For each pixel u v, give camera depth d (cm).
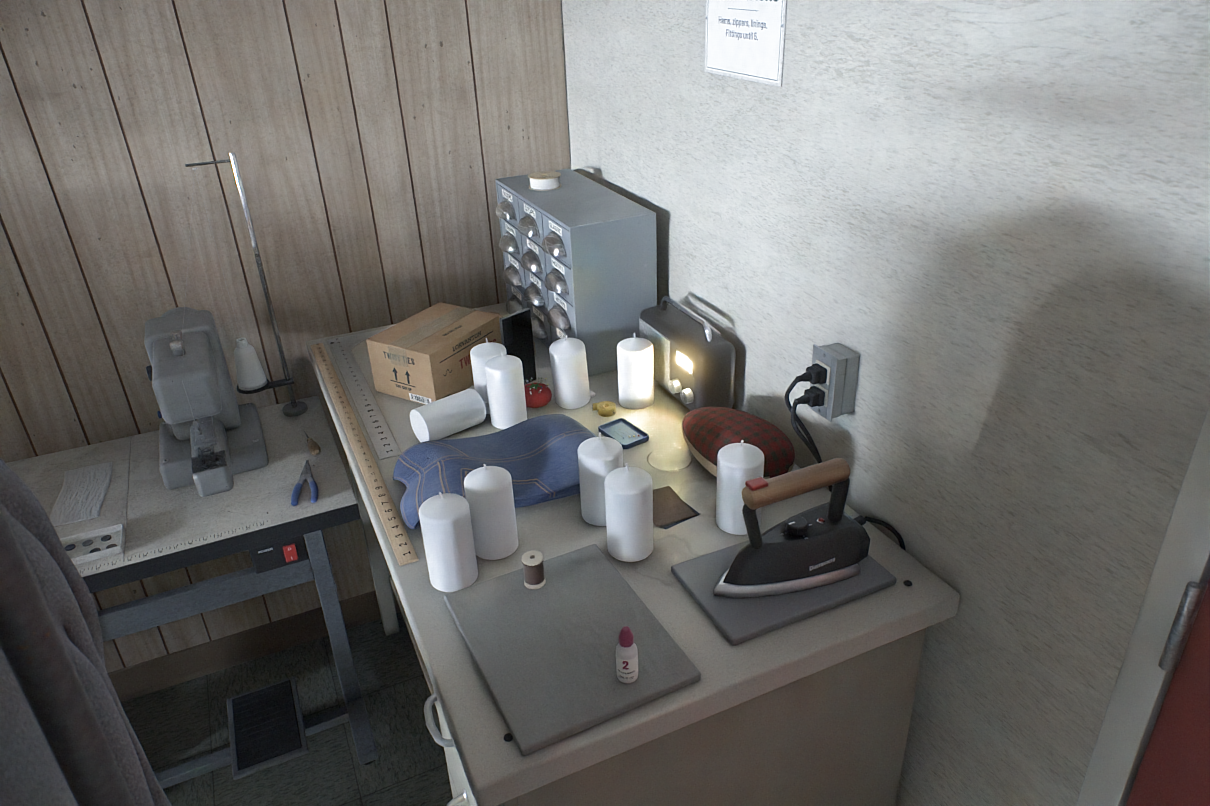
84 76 167.9
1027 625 112.0
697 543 130.8
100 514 168.9
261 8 175.2
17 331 181.3
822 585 119.6
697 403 160.5
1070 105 89.8
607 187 200.0
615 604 117.6
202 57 174.5
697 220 165.3
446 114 199.0
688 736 111.4
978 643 121.2
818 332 138.2
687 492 143.0
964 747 129.4
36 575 66.7
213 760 200.0
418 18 188.1
